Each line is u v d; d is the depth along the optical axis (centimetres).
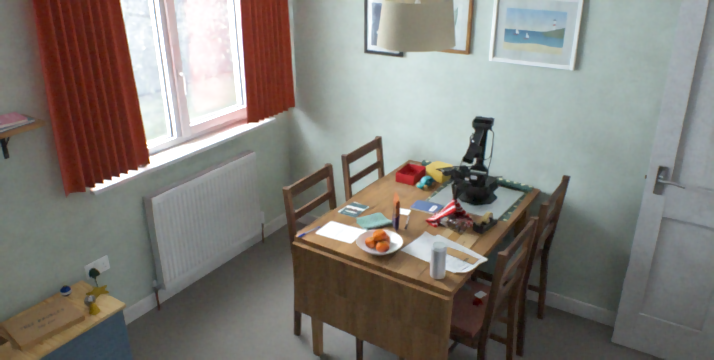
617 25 281.6
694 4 245.9
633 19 276.6
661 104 282.1
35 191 280.1
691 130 264.7
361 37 367.9
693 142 265.9
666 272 293.1
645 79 282.5
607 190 311.7
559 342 324.1
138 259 342.3
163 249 343.5
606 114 298.8
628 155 299.4
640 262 297.8
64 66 269.8
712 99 255.4
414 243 277.6
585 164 313.8
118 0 283.4
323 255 274.9
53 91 269.6
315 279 284.0
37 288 291.8
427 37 239.0
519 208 309.9
